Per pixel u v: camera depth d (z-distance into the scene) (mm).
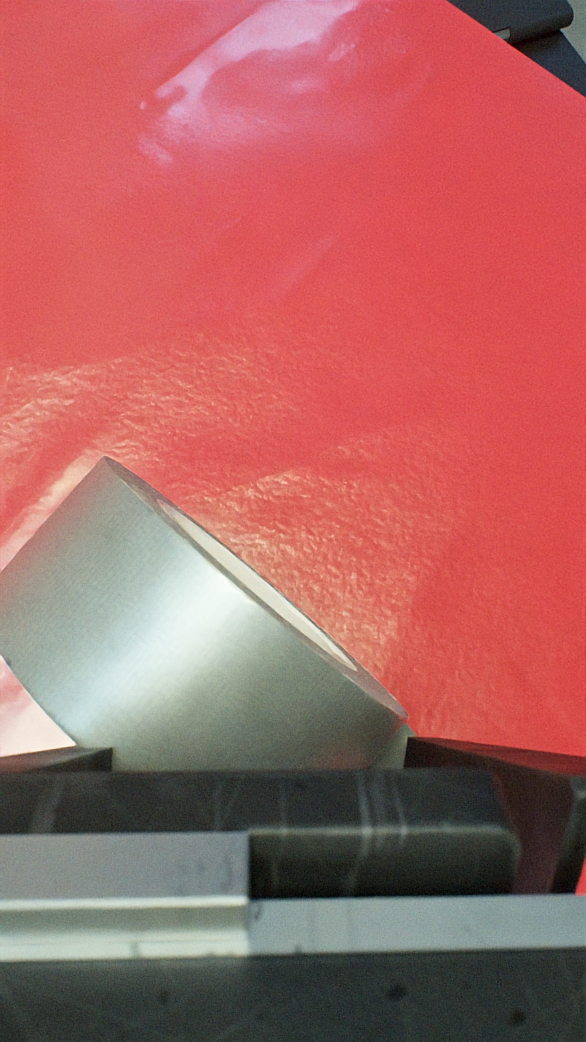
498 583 292
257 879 67
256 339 312
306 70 361
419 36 378
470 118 365
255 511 288
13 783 68
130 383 298
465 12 782
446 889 69
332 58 366
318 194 339
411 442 306
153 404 297
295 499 292
